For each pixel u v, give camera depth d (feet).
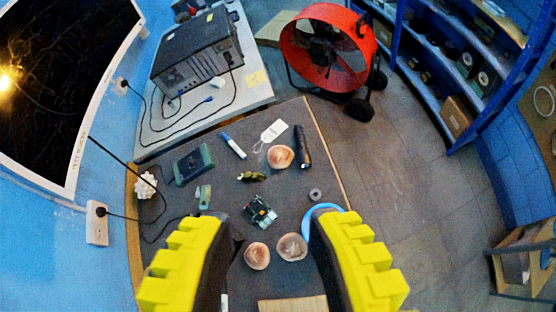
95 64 0.843
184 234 0.231
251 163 2.156
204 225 0.256
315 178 1.938
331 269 0.196
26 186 0.779
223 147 2.320
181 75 2.507
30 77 0.361
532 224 1.979
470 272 2.819
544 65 0.956
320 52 3.901
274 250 1.767
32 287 0.477
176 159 2.437
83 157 1.697
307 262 1.661
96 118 2.022
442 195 3.737
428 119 4.477
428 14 3.452
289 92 5.770
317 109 5.334
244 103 2.413
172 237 0.223
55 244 0.977
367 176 4.382
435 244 3.395
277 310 1.483
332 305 0.177
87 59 0.764
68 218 1.260
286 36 4.430
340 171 4.578
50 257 0.853
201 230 0.245
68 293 0.861
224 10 2.588
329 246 0.223
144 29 3.328
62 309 0.683
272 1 8.553
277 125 2.256
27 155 0.389
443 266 3.138
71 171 0.672
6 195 0.521
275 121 2.286
